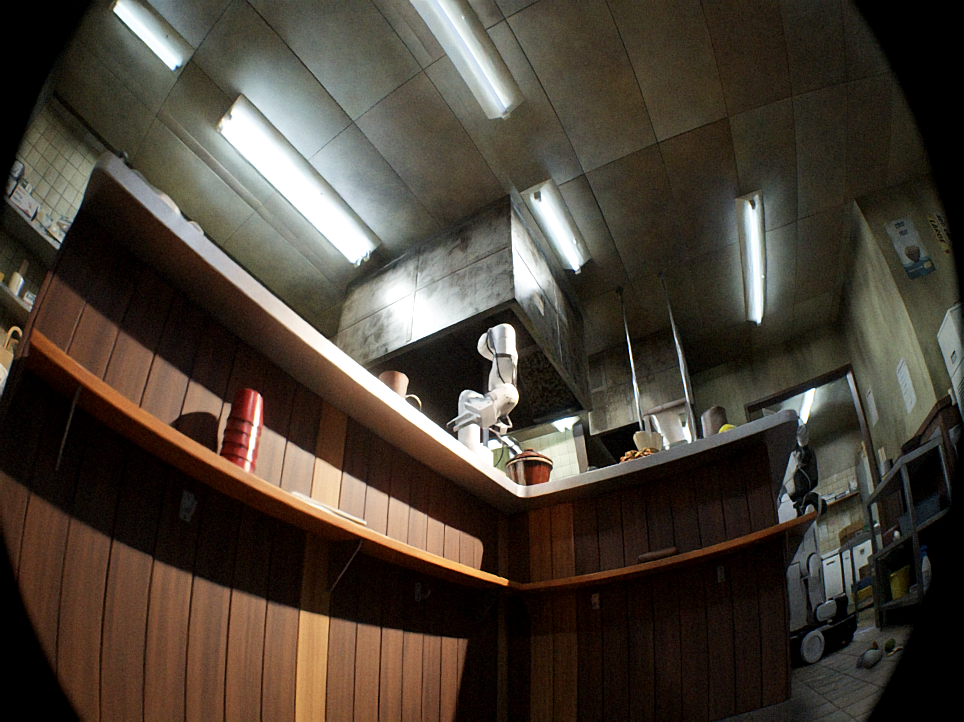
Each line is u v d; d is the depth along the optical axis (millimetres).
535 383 3067
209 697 620
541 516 1773
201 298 819
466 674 1346
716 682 1131
